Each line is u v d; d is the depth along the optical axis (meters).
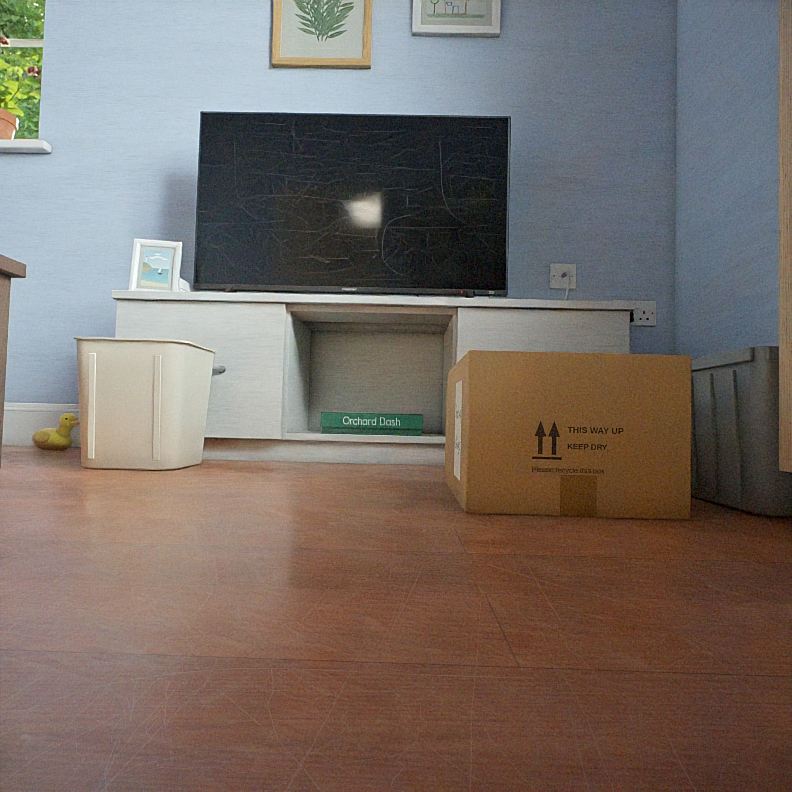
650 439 0.773
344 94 1.998
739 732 0.236
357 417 1.580
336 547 0.553
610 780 0.202
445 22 1.988
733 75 1.631
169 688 0.261
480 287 1.748
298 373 1.715
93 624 0.337
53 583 0.415
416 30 1.980
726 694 0.270
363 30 1.988
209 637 0.322
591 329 1.537
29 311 1.986
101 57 2.018
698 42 1.836
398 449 1.565
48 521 0.644
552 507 0.771
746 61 1.569
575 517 0.765
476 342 1.541
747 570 0.505
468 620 0.360
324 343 1.920
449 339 1.672
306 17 1.996
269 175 1.774
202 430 1.398
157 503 0.791
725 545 0.610
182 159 1.998
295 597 0.397
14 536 0.564
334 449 1.568
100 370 1.228
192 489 0.946
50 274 1.990
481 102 1.988
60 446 1.751
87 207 1.997
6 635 0.317
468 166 1.764
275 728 0.230
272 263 1.762
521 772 0.206
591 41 1.991
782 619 0.378
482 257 1.752
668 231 1.959
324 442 1.569
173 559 0.491
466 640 0.328
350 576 0.453
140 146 2.003
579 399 0.777
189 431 1.313
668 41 1.986
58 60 2.021
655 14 1.991
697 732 0.236
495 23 1.977
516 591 0.425
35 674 0.272
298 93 2.001
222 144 1.780
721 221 1.674
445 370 1.804
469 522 0.707
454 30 1.978
